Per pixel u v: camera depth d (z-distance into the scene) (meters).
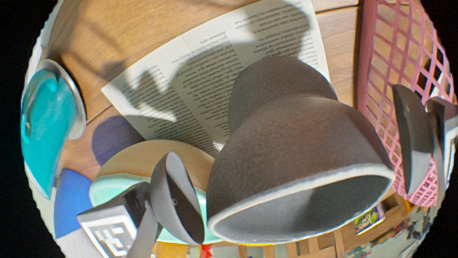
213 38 0.117
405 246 1.002
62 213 0.155
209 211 0.069
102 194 0.144
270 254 0.661
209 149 0.189
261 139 0.065
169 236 0.201
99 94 0.136
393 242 1.194
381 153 0.058
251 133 0.070
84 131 0.163
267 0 0.100
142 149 0.128
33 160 0.059
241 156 0.066
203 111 0.157
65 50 0.098
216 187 0.070
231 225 0.096
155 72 0.129
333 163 0.050
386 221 1.175
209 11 0.104
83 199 0.203
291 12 0.106
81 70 0.116
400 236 1.179
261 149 0.062
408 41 0.067
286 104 0.075
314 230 0.107
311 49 0.124
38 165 0.065
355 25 0.109
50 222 0.221
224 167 0.071
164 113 0.155
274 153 0.059
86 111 0.146
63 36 0.088
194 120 0.163
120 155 0.124
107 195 0.154
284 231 0.112
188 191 0.093
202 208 0.216
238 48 0.123
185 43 0.117
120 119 0.157
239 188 0.060
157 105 0.149
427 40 0.099
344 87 0.148
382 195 0.074
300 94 0.090
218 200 0.066
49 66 0.096
